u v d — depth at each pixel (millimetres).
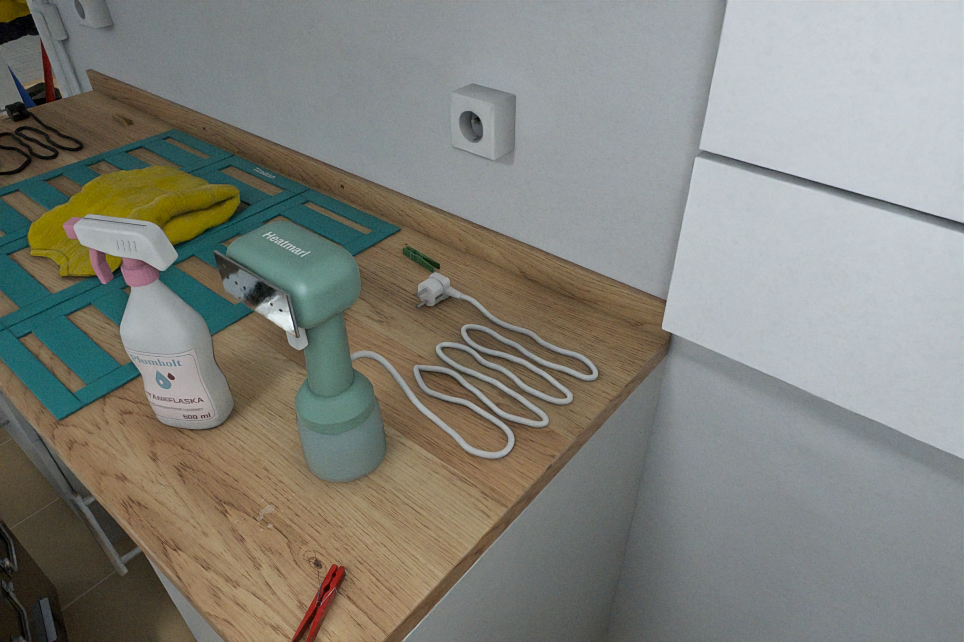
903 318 385
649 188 769
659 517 1055
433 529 627
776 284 427
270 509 646
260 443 714
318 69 1053
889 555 803
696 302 475
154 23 1316
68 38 1628
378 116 1015
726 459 900
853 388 428
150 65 1415
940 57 315
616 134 762
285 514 641
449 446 708
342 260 519
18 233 1069
